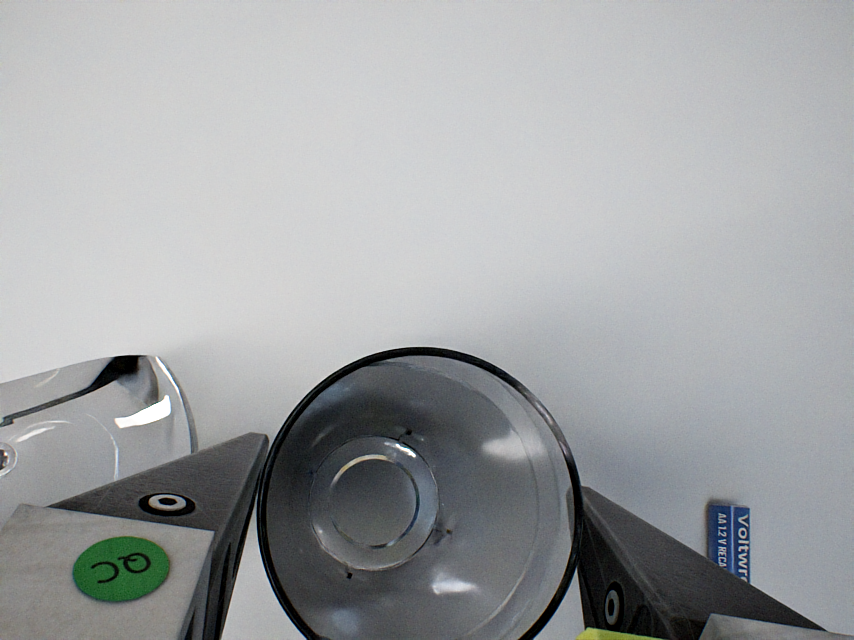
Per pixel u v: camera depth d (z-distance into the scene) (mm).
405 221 318
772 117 346
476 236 320
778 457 316
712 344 322
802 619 121
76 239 303
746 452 315
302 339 304
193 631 93
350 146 322
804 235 336
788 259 333
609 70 342
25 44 316
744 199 337
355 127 324
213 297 304
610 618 131
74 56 317
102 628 80
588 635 80
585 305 320
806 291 331
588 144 334
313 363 303
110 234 304
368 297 311
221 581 121
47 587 84
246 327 303
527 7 344
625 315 321
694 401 317
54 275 299
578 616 295
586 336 317
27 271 298
